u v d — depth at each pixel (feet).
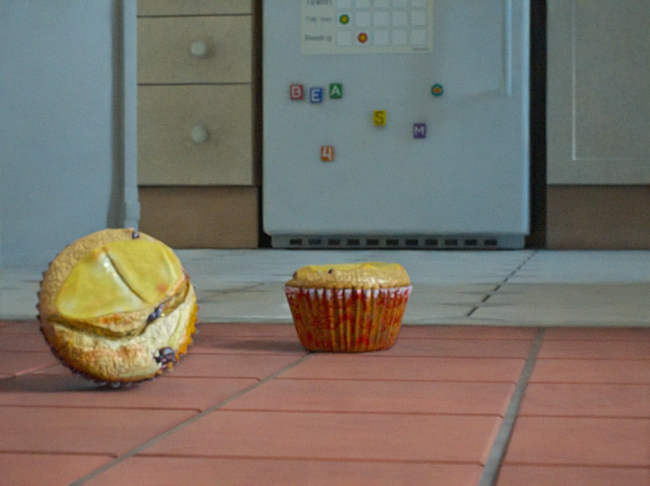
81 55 9.586
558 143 12.281
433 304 5.727
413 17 12.142
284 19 12.295
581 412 2.752
